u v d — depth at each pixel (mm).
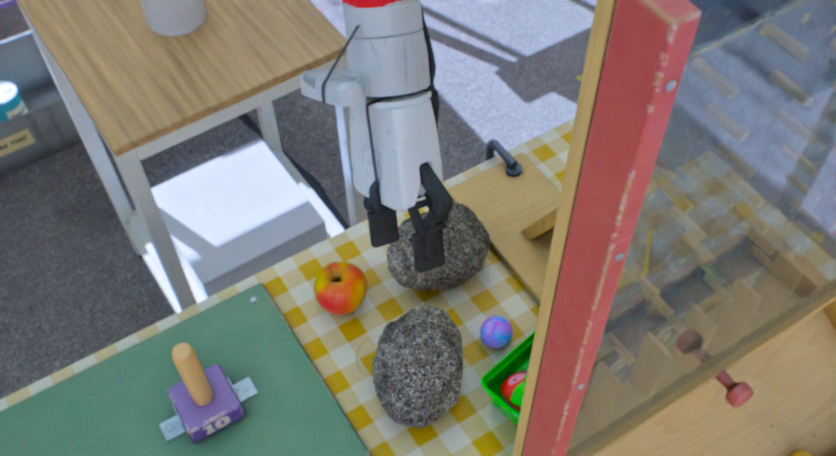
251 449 901
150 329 1002
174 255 1412
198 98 1248
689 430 906
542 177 1120
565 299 591
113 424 919
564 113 2237
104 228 2023
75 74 1280
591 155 479
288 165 1938
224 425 909
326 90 757
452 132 2200
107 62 1295
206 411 894
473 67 2343
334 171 2124
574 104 2257
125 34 1333
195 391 872
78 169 2132
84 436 911
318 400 934
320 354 981
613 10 408
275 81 1279
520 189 1109
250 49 1311
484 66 2345
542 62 2353
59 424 919
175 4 1287
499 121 2222
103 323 1869
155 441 907
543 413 726
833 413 923
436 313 923
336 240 1077
